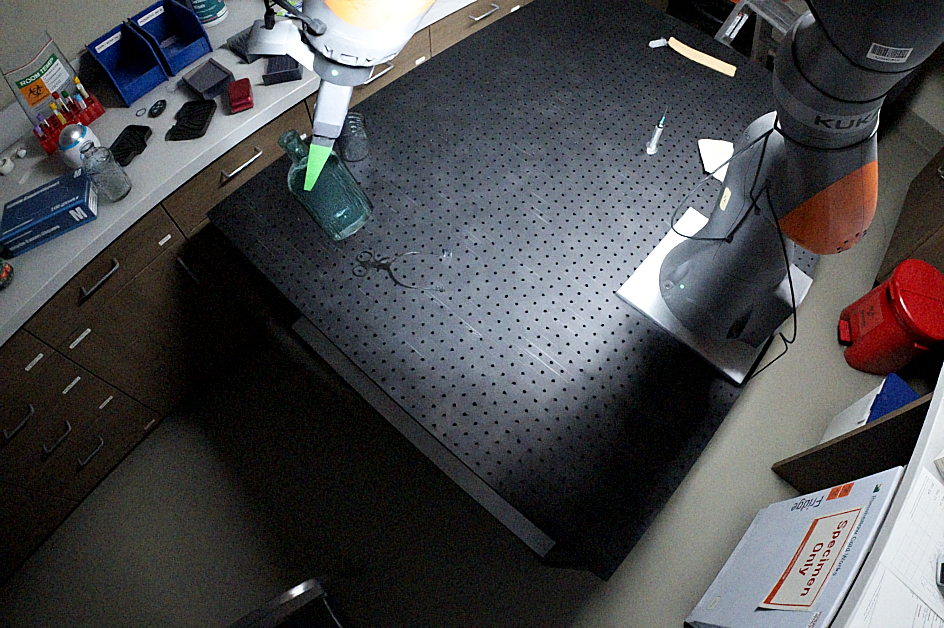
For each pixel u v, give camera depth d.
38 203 0.903
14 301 0.863
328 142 0.487
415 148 1.182
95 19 1.078
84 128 0.980
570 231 1.091
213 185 1.162
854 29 0.334
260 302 1.603
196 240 1.225
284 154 1.164
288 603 1.041
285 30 0.416
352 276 1.021
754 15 1.814
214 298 1.413
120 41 1.159
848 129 0.496
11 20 0.894
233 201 1.097
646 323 1.001
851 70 0.382
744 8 1.703
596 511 0.838
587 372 0.950
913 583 0.690
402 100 1.257
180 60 1.166
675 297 0.978
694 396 0.936
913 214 1.866
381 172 1.145
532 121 1.238
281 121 1.206
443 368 0.942
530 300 1.013
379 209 1.097
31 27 0.948
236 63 1.197
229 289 1.444
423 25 1.325
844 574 0.854
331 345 1.530
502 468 0.866
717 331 0.953
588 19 1.469
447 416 0.903
